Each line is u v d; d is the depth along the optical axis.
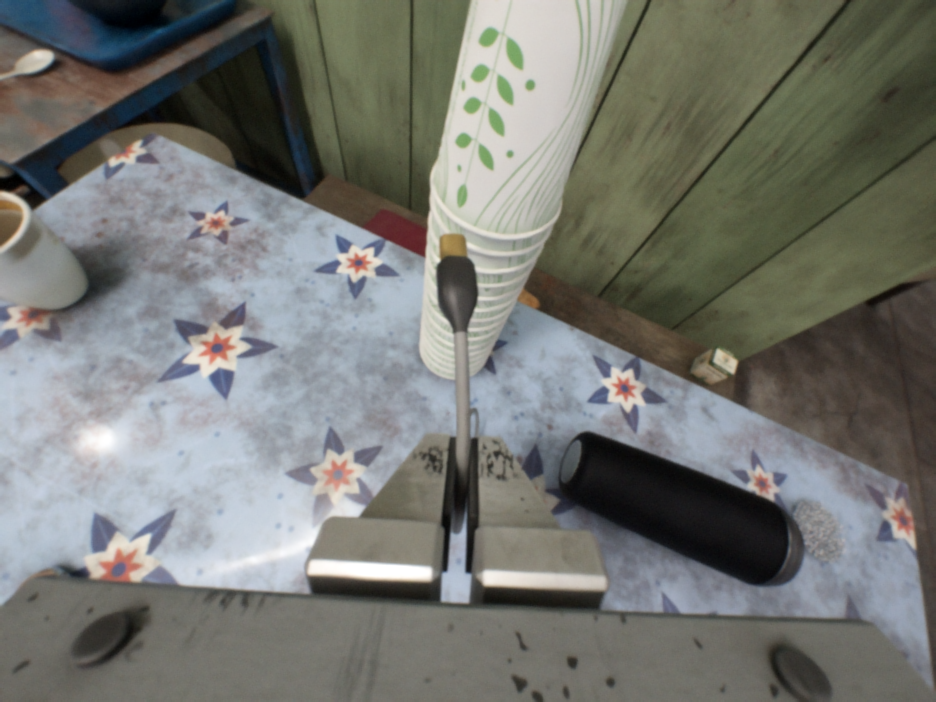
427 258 0.259
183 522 0.303
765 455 0.415
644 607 0.328
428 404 0.380
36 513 0.289
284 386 0.365
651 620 0.052
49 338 0.350
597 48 0.128
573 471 0.322
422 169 0.869
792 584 0.357
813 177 0.556
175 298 0.388
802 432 1.307
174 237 0.420
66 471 0.305
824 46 0.441
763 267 0.710
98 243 0.402
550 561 0.064
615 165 0.672
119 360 0.351
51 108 0.480
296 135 0.859
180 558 0.292
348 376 0.380
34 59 0.507
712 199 0.647
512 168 0.162
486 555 0.064
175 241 0.418
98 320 0.365
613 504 0.306
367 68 0.717
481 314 0.274
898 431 1.378
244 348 0.376
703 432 0.416
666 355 0.836
